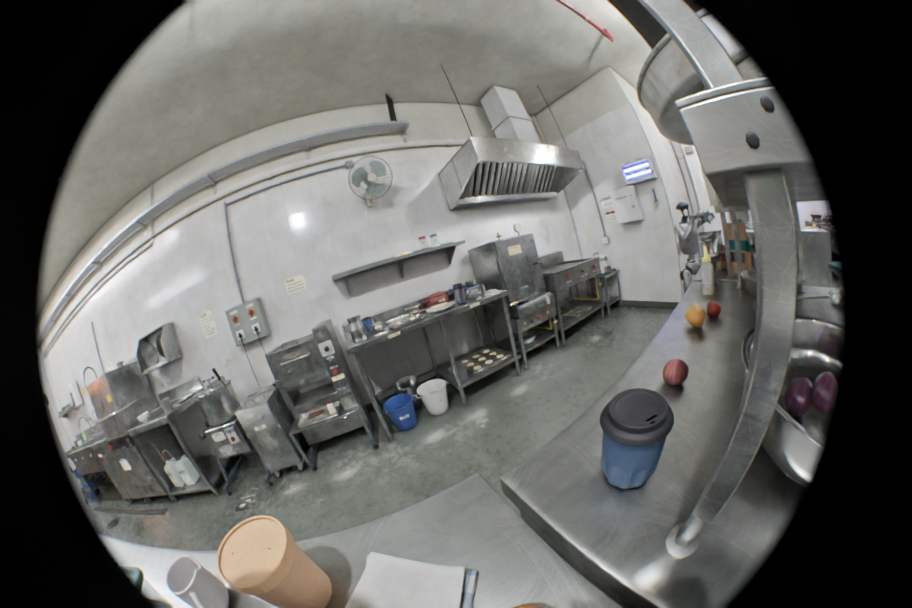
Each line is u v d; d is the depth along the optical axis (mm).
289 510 1128
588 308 2798
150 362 1236
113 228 876
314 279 2122
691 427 222
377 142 2205
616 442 198
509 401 1927
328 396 1833
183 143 1062
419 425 1963
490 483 1162
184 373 1572
